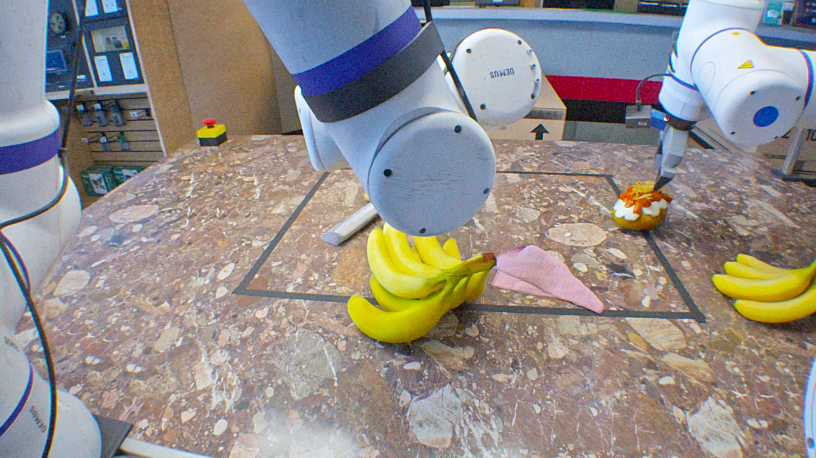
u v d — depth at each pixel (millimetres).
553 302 651
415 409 492
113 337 596
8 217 344
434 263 638
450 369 544
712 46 501
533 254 731
